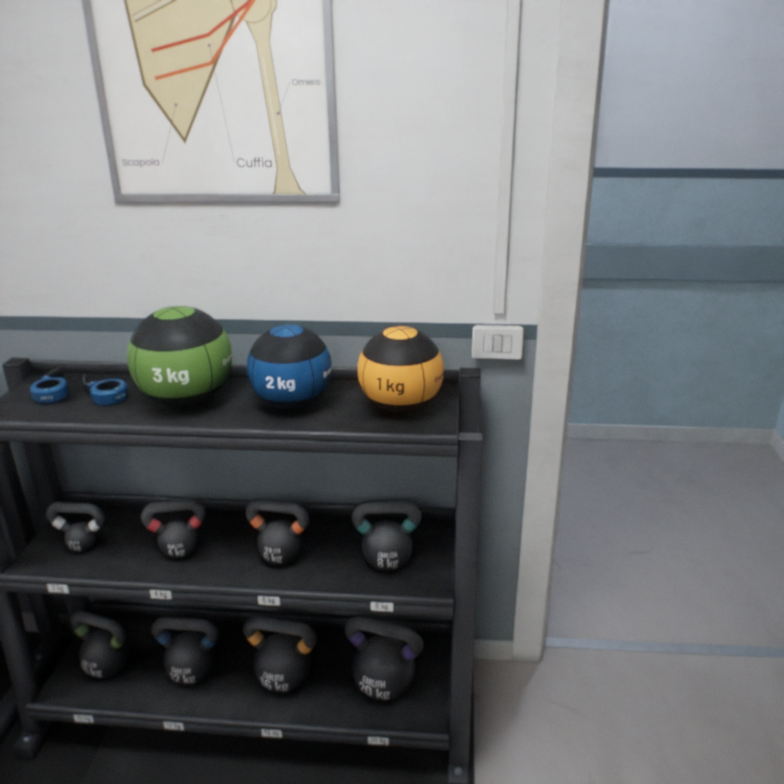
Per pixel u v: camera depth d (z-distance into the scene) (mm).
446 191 1647
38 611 2197
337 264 1744
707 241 3009
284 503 1734
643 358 3257
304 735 1826
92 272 1810
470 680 1757
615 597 2471
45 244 1788
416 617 2199
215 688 1949
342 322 1807
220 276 1784
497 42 1506
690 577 2554
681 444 3383
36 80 1620
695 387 3294
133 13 1537
